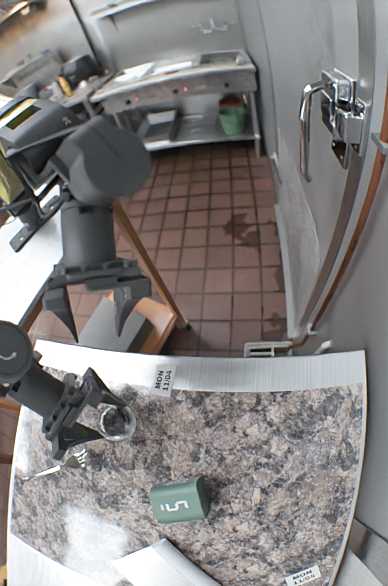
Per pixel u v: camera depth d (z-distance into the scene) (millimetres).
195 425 323
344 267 440
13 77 1760
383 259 297
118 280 257
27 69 1707
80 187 194
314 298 764
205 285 1463
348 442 235
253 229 1581
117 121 1840
